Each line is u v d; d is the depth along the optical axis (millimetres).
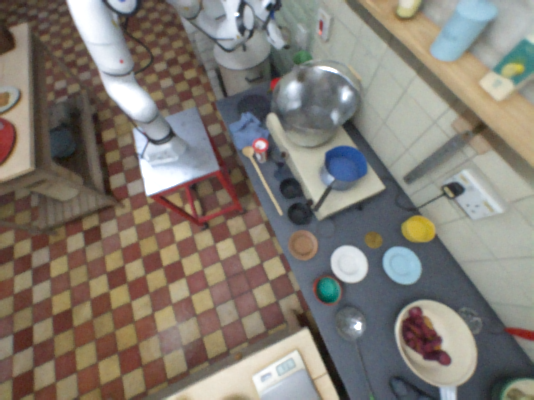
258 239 1721
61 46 2769
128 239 1787
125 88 729
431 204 783
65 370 1478
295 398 680
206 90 2337
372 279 779
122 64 662
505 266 622
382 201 882
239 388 721
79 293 1656
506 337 694
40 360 1509
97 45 600
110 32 593
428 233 799
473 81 468
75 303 1631
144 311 1582
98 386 1434
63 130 1905
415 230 821
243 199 1853
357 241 831
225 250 1706
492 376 661
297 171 881
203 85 2367
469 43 459
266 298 1563
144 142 1126
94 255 1756
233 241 1731
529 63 383
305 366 721
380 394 662
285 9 1197
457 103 564
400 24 548
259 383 708
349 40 829
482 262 685
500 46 451
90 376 1457
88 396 1418
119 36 620
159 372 1441
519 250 569
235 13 723
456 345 651
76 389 1436
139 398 1397
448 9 508
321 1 888
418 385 664
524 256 564
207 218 1592
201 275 1648
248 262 1662
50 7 3112
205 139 1109
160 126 904
